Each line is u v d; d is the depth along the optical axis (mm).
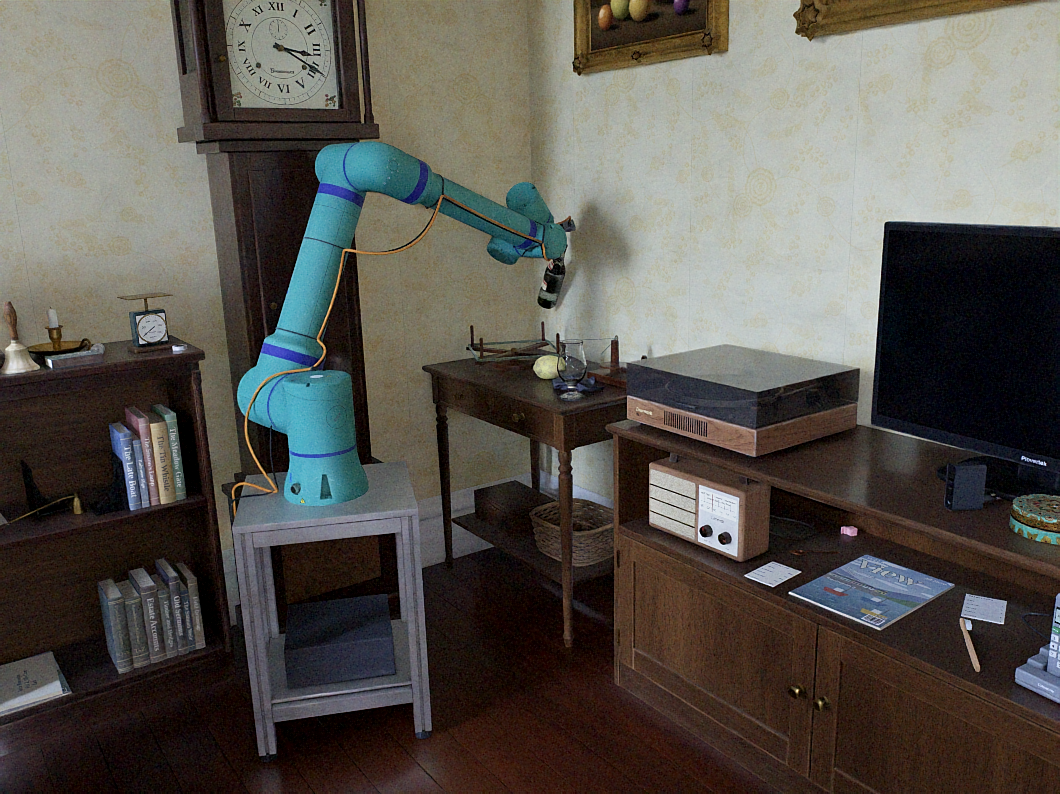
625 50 2633
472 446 3221
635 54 2557
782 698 1940
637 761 2103
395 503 2101
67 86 2292
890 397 1936
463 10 2883
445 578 3081
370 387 2944
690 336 2648
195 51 2207
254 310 2447
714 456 1972
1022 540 1495
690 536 2149
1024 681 1534
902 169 2020
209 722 2303
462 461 3208
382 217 2856
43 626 2460
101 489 2456
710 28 2365
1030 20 1752
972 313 1746
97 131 2350
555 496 3312
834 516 2277
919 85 1956
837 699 1807
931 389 1848
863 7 1989
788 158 2264
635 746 2158
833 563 2041
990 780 1569
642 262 2763
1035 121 1776
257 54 2333
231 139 2285
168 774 2106
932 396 1849
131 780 2089
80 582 2494
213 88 2253
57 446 2396
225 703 2384
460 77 2921
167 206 2483
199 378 2280
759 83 2298
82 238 2377
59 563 2454
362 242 2833
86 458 2443
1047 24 1729
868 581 1939
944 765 1639
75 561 2477
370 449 2730
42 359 2216
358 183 2213
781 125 2264
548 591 2964
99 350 2227
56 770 2132
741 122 2365
